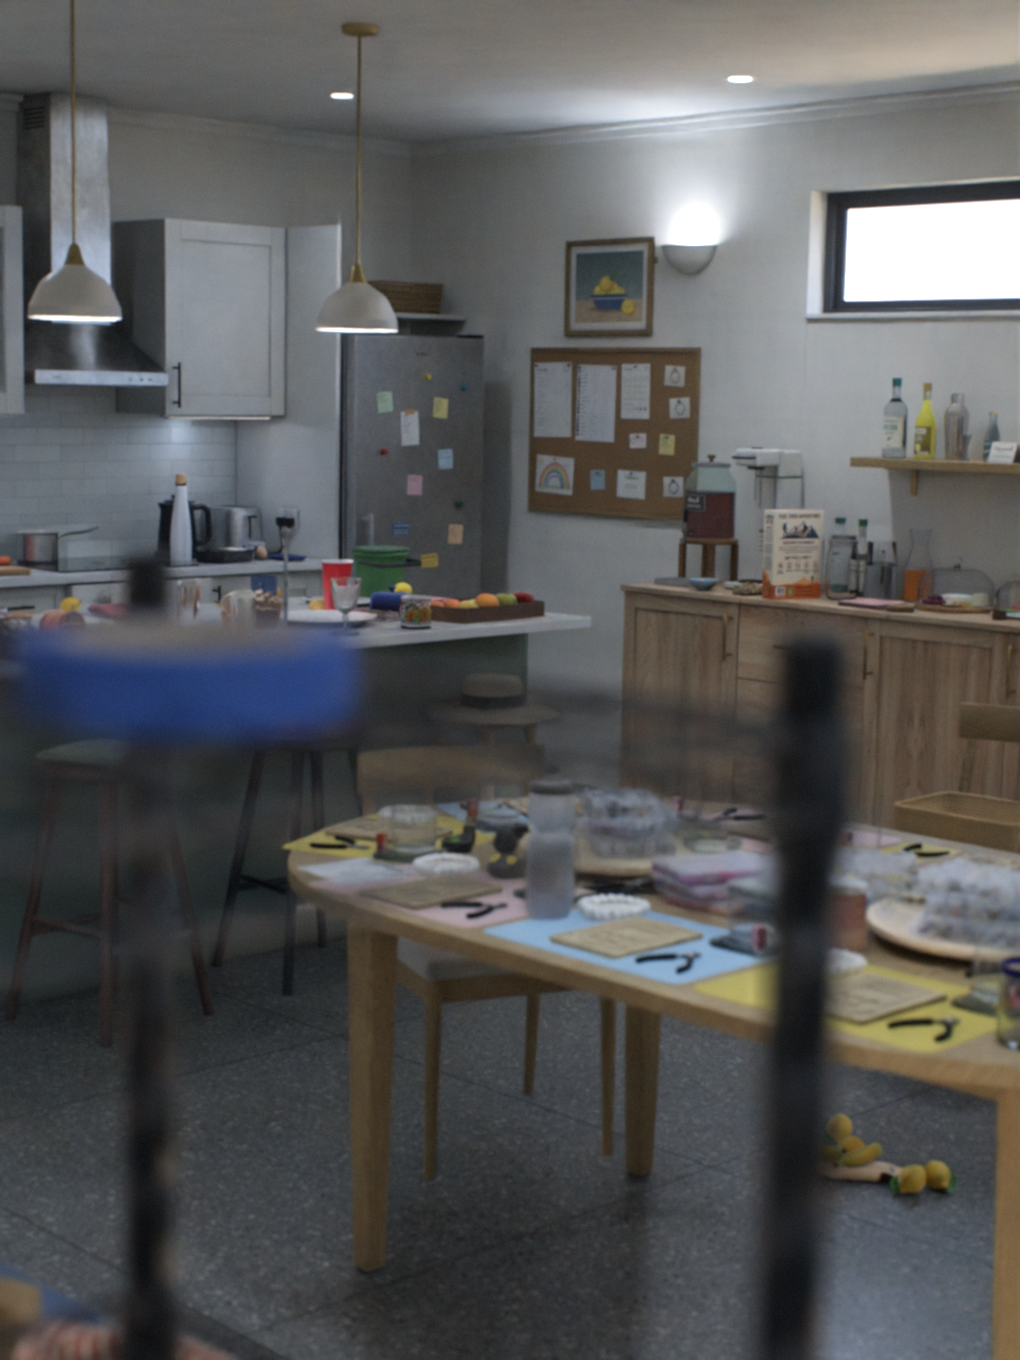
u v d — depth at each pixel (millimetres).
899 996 2968
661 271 8234
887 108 7413
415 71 7049
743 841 4025
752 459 7616
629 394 8384
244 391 8314
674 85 7257
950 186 7385
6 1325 1876
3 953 5448
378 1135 3843
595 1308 3749
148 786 583
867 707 7147
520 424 8849
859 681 7162
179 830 534
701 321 8112
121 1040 5223
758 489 7794
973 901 3196
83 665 667
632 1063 4348
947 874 3232
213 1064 5052
